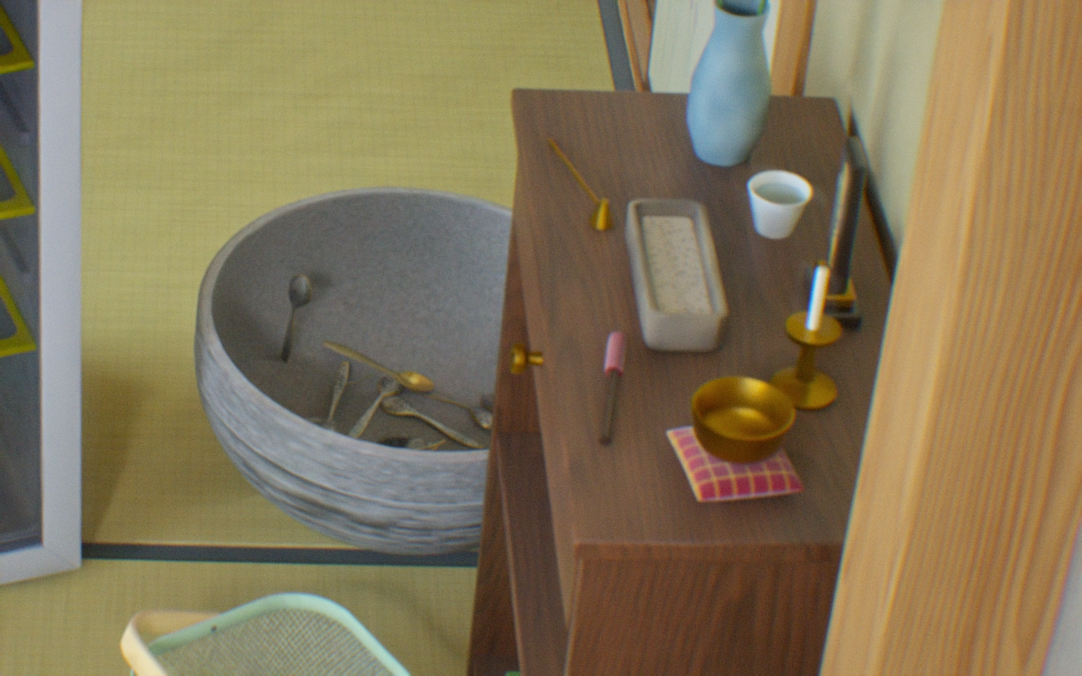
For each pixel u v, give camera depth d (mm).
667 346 2453
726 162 2690
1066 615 2076
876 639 2088
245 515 3396
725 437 2271
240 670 3184
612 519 2281
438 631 3246
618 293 2526
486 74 4199
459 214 3512
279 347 3506
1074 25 1803
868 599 2119
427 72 4197
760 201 2578
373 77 4181
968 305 1916
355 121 4086
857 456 2354
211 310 3348
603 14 4347
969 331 1927
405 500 3160
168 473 3453
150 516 3389
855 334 2489
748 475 2297
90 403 3555
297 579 3309
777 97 2794
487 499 3023
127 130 4047
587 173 2676
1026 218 1880
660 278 2500
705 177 2677
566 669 2353
